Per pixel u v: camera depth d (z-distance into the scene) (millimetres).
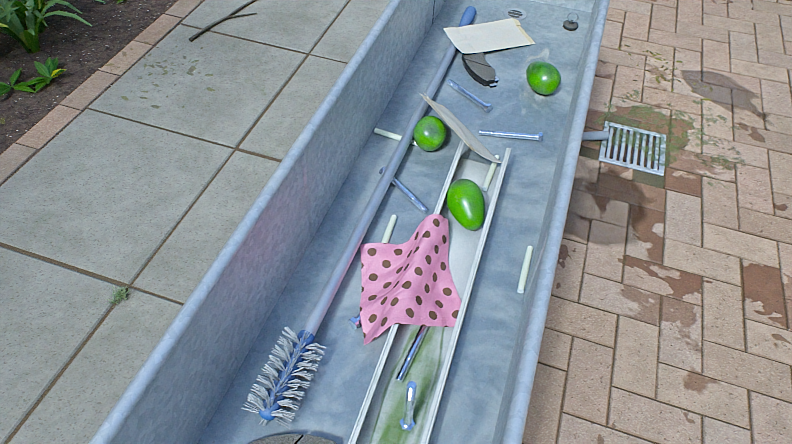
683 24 2604
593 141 2084
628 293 1667
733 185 1963
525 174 1191
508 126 1286
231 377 877
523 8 1609
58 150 1967
